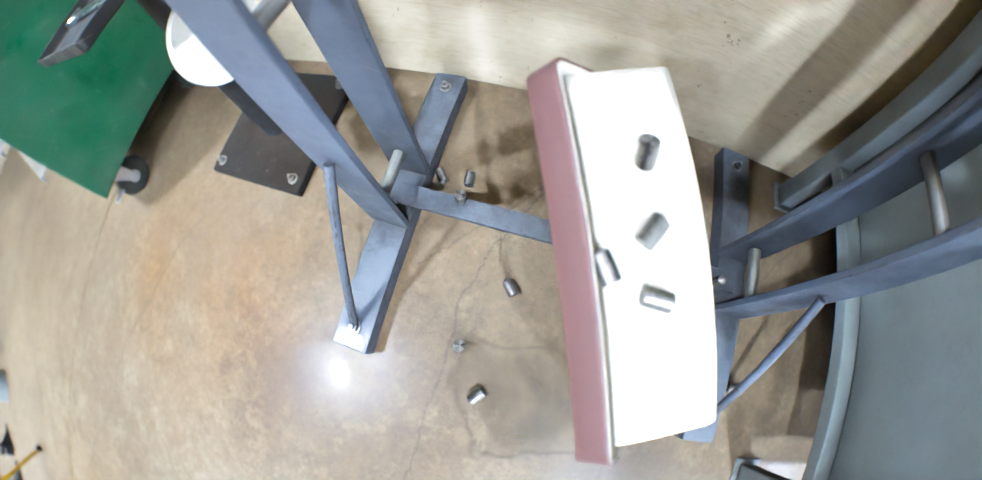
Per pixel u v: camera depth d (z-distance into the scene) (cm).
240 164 75.9
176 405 62.1
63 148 45.6
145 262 73.7
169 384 63.7
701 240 29.9
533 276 66.3
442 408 60.6
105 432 59.1
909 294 26.8
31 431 56.0
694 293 29.7
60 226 83.3
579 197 28.7
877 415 26.3
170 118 88.1
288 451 59.0
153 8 34.1
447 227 70.1
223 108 85.6
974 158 13.9
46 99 36.3
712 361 29.1
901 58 25.3
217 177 78.6
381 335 65.0
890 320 29.8
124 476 55.1
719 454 53.1
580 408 29.4
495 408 60.0
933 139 14.2
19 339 70.1
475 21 62.0
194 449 58.8
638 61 58.6
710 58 50.5
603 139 31.7
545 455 56.9
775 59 43.3
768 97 51.5
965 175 16.1
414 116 78.1
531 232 62.5
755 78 49.3
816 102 45.7
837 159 45.8
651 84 31.2
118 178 69.1
